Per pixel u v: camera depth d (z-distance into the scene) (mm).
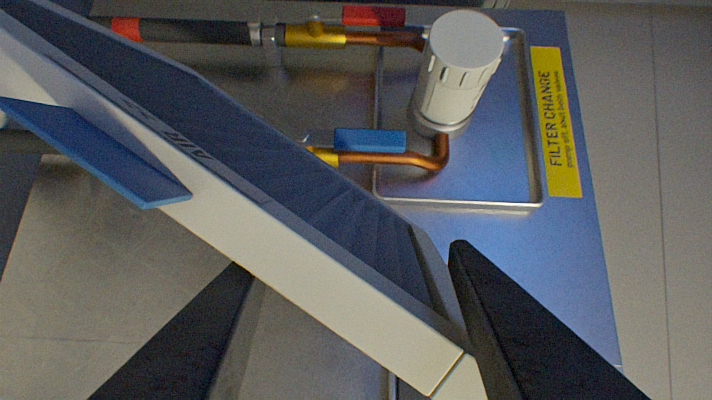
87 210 452
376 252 213
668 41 1648
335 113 494
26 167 618
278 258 109
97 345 404
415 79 506
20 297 420
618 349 404
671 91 1568
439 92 402
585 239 441
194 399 77
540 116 492
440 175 463
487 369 92
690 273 1332
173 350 87
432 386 109
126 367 83
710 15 1693
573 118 492
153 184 98
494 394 88
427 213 451
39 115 93
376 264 187
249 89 505
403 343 109
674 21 1682
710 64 1610
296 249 109
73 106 110
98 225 446
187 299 420
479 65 363
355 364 399
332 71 514
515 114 490
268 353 402
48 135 88
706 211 1404
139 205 88
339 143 394
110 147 102
